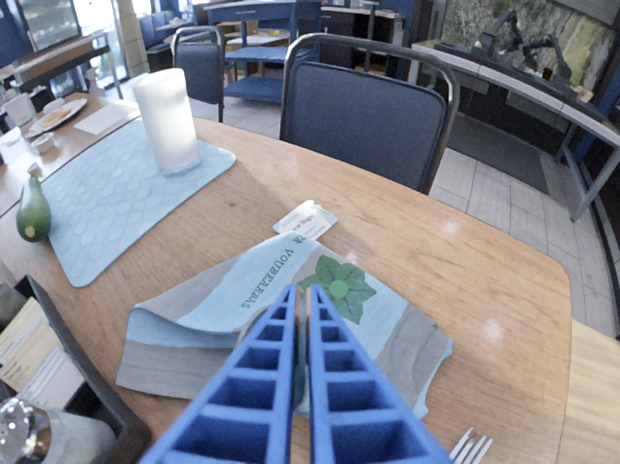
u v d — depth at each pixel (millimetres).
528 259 244
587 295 1015
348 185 308
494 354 179
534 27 1387
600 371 208
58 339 142
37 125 495
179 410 149
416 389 161
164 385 152
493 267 237
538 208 1472
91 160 350
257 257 206
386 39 2248
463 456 127
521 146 2060
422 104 425
